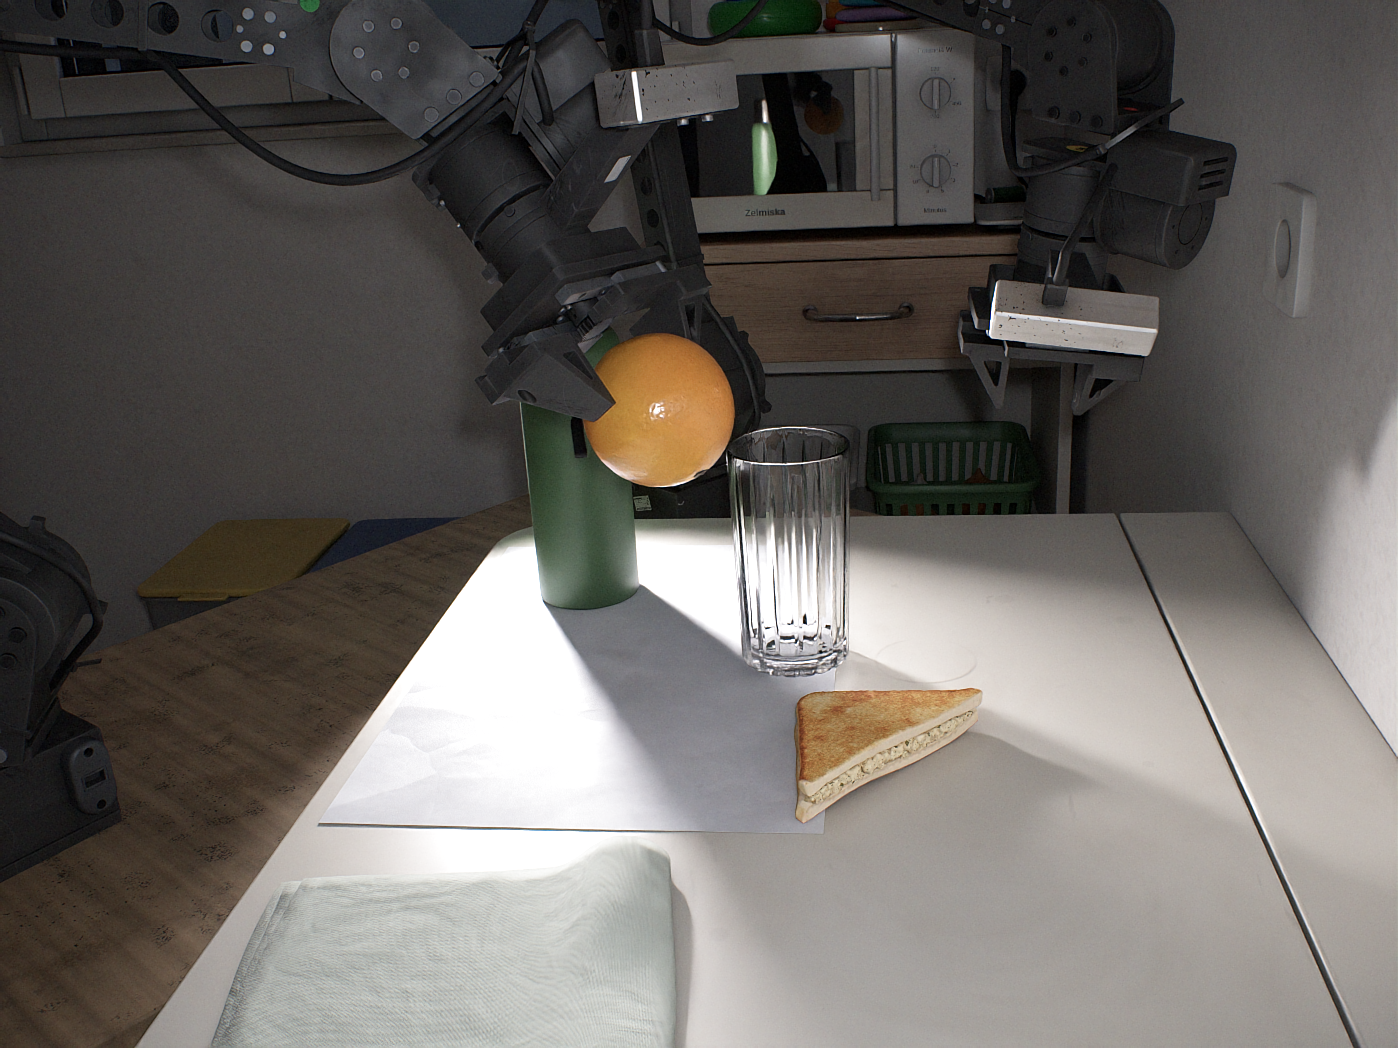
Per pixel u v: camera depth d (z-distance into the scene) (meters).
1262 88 0.988
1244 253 1.048
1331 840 0.668
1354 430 0.804
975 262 1.789
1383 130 0.747
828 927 0.629
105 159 2.291
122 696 1.012
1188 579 0.976
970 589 0.982
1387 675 0.753
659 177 1.103
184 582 2.166
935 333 1.829
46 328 2.414
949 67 1.719
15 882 0.789
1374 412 0.770
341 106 2.262
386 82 0.699
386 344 2.349
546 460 0.949
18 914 0.758
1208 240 1.166
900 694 0.791
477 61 0.703
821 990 0.588
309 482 2.460
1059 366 1.843
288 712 0.974
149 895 0.770
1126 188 0.797
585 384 0.697
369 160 2.239
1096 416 1.814
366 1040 0.567
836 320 1.795
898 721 0.758
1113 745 0.766
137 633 2.618
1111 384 0.885
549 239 0.726
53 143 2.264
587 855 0.663
